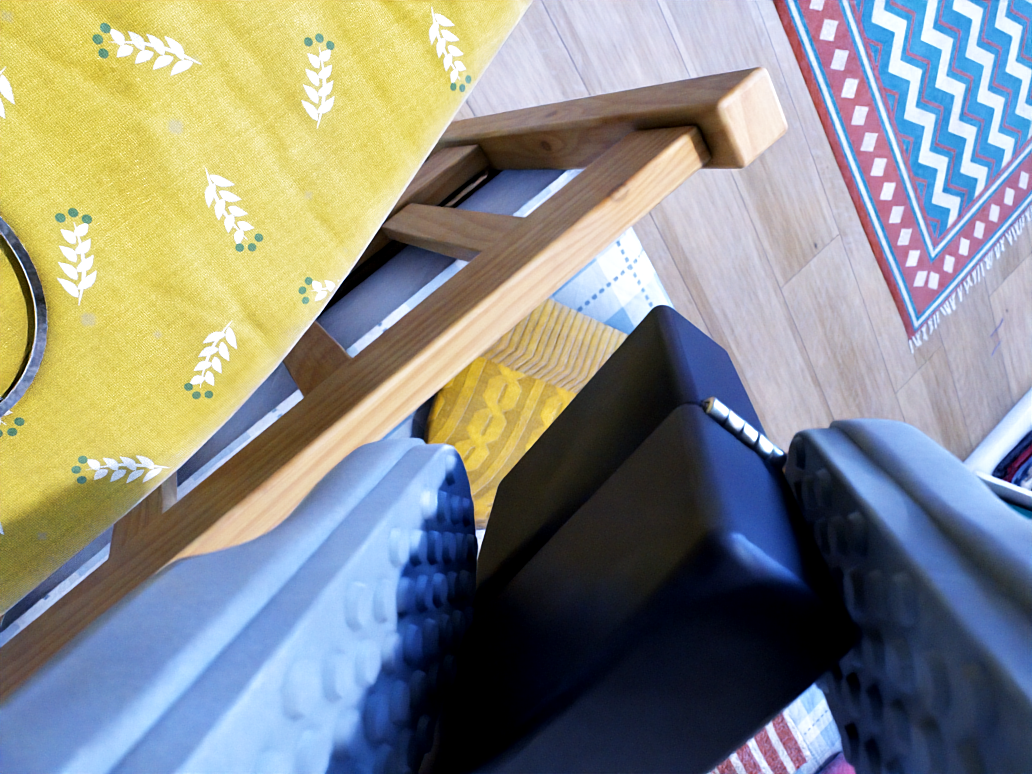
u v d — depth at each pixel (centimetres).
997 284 172.5
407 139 15.5
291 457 36.2
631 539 5.1
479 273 41.8
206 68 13.4
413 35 14.9
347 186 15.2
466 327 38.1
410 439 7.0
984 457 183.7
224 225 14.3
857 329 153.7
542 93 108.4
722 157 41.8
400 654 5.1
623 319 66.6
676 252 127.0
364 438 37.2
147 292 14.0
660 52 115.4
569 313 59.8
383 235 69.1
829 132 135.2
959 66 146.0
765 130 41.0
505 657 5.7
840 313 150.0
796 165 134.2
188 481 54.2
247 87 13.8
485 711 5.4
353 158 15.1
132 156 13.3
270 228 14.7
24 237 12.9
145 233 13.7
